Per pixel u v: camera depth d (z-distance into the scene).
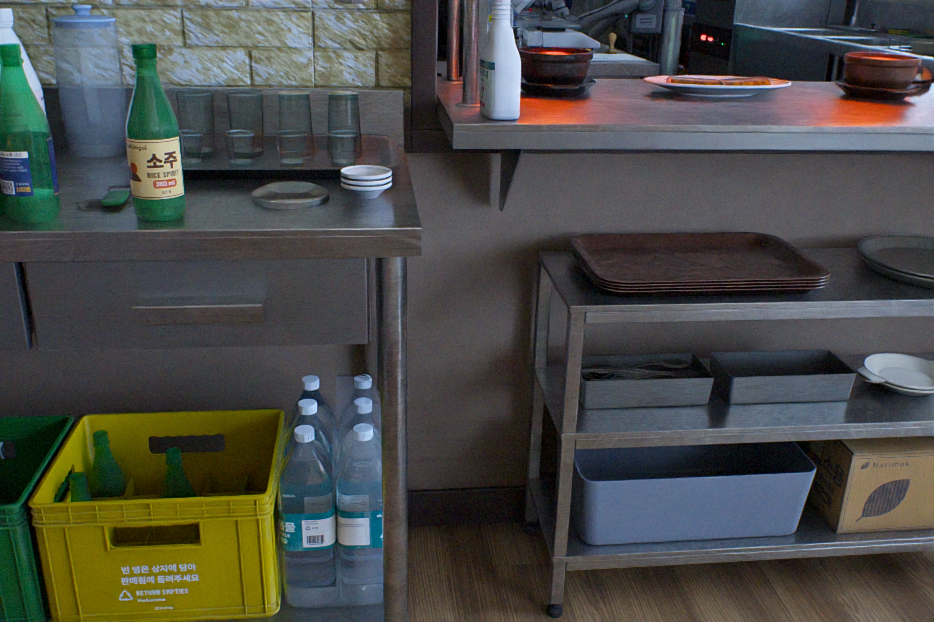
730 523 1.709
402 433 1.268
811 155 1.777
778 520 1.720
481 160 1.706
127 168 1.410
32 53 1.547
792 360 1.790
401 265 1.177
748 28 4.933
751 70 4.937
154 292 1.143
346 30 1.593
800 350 1.786
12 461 1.609
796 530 1.760
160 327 1.161
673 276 1.574
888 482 1.719
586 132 1.404
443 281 1.786
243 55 1.589
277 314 1.172
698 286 1.503
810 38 4.250
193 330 1.167
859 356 1.914
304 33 1.587
